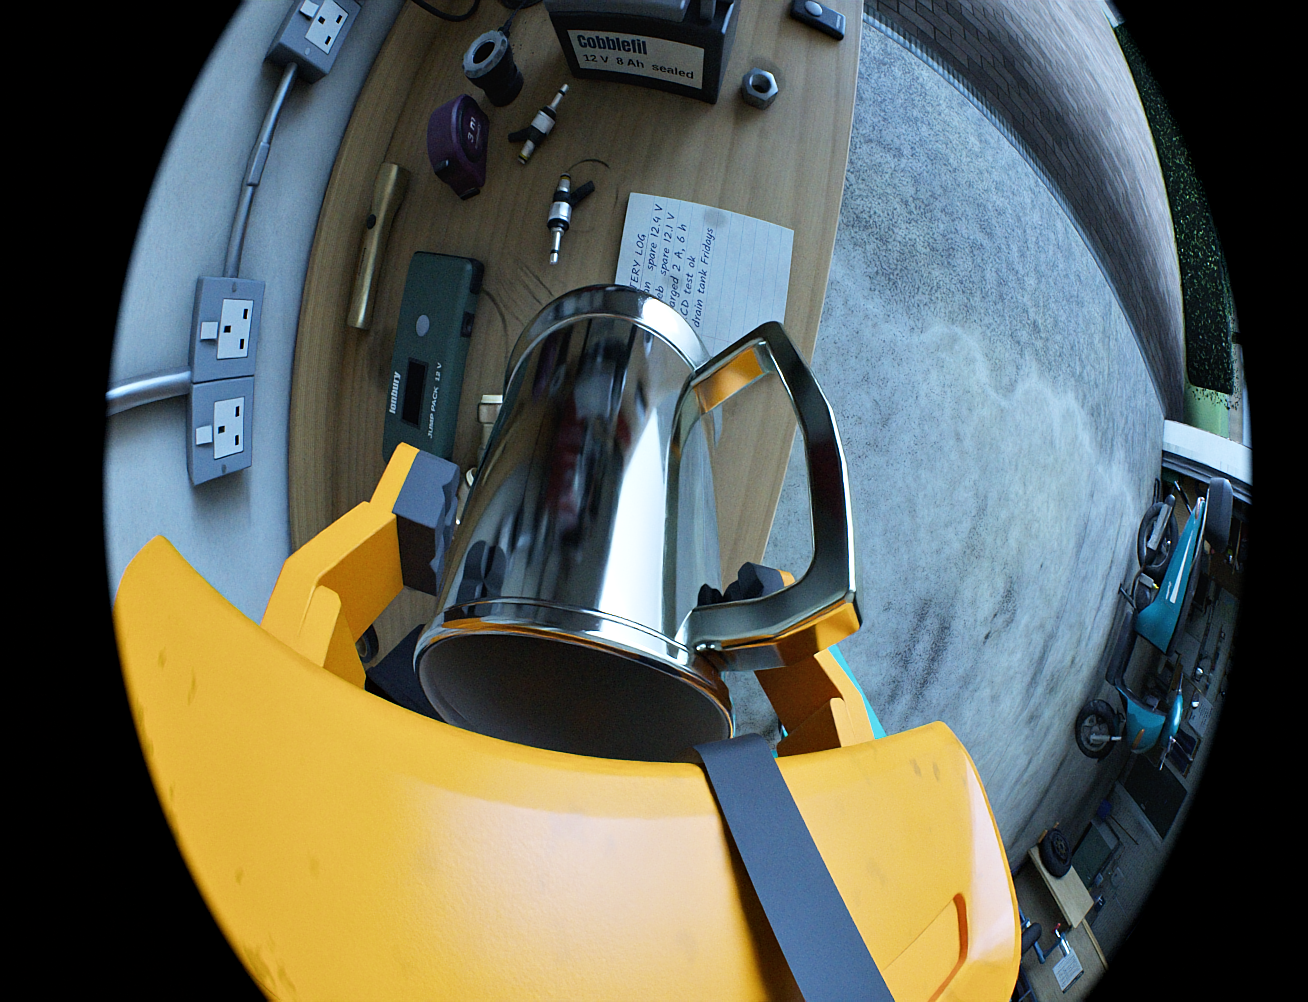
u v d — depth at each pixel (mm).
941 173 955
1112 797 1729
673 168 289
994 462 1113
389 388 288
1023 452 1103
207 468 125
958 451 1112
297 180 176
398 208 290
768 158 285
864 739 73
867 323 1060
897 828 50
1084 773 1545
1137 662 1360
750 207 294
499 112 277
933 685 1258
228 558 174
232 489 179
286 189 165
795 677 88
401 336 280
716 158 287
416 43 228
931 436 1107
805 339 311
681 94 272
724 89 274
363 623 53
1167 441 958
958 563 1175
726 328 305
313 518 307
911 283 1032
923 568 1178
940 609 1203
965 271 1011
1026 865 1682
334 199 226
